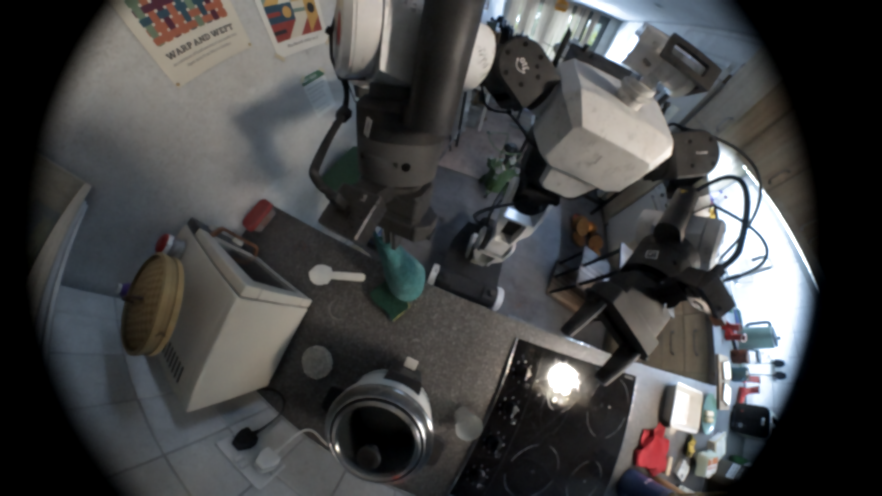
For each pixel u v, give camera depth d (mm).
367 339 448
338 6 64
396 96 107
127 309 121
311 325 459
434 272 1250
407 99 109
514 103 256
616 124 177
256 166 559
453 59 70
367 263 547
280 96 506
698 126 519
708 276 62
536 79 211
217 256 280
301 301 429
